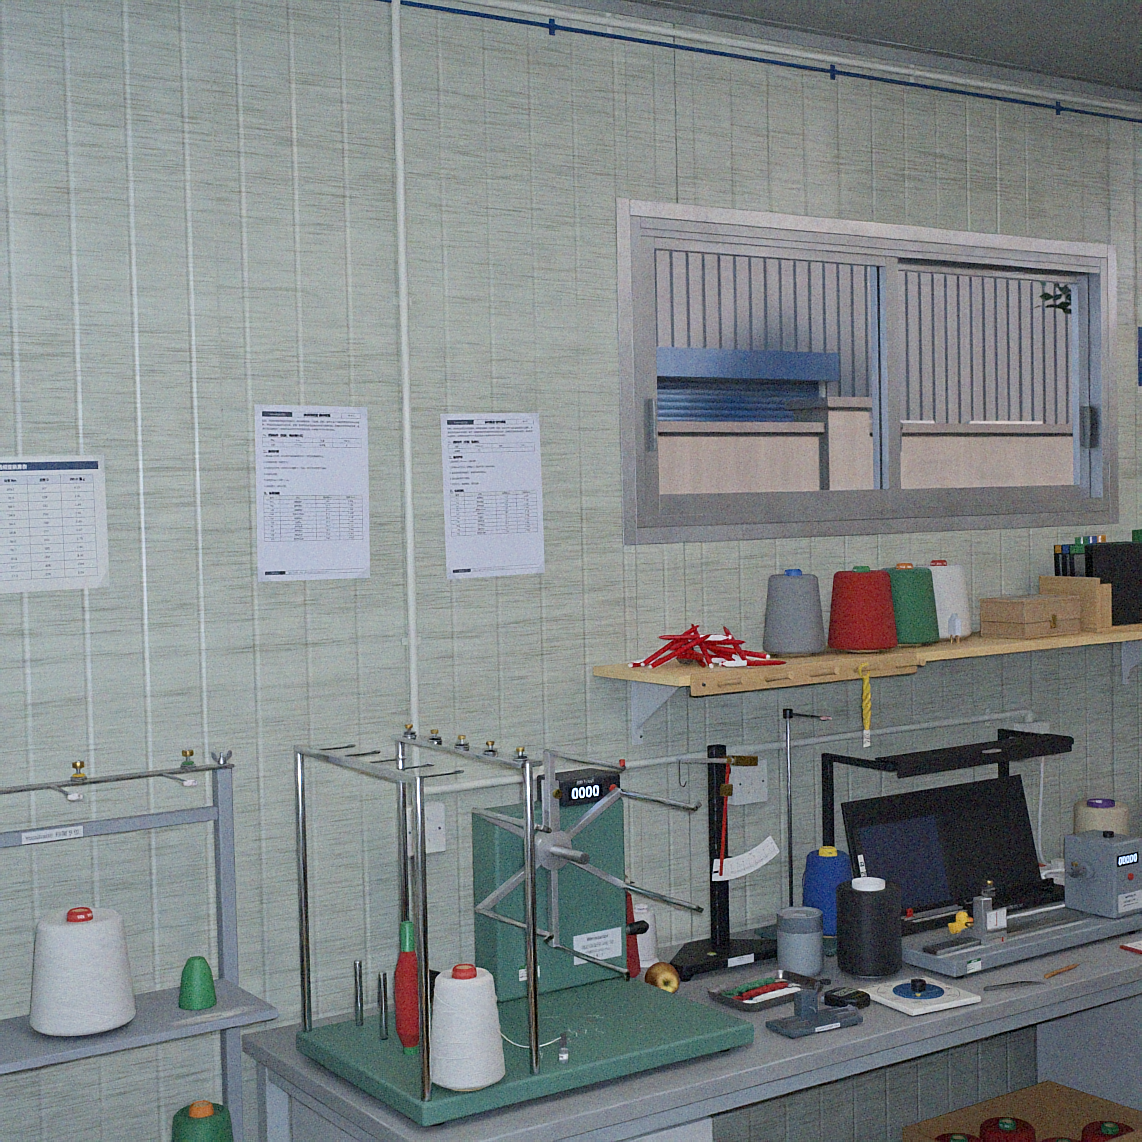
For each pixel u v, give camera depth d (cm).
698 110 336.3
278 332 287.6
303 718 291.8
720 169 339.8
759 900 349.9
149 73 274.1
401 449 301.3
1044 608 363.4
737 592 344.7
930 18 343.7
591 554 324.5
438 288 304.6
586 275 322.3
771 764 350.8
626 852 330.7
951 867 358.7
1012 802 372.7
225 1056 269.6
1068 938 322.9
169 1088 279.9
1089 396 408.5
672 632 335.7
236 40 282.3
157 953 278.3
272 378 287.2
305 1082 264.0
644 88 328.9
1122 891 333.1
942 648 344.6
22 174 263.2
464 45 306.4
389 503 300.1
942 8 336.8
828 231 355.8
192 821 265.3
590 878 292.5
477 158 308.5
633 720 330.1
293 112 288.3
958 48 367.8
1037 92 388.4
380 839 300.7
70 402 268.2
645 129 329.2
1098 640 365.9
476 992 240.9
